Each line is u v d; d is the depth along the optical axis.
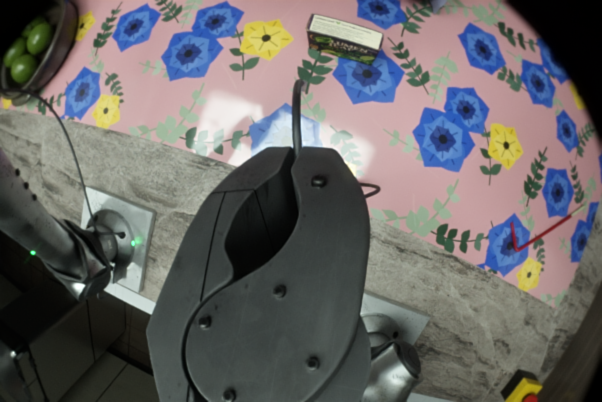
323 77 0.356
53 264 0.291
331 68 0.350
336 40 0.283
